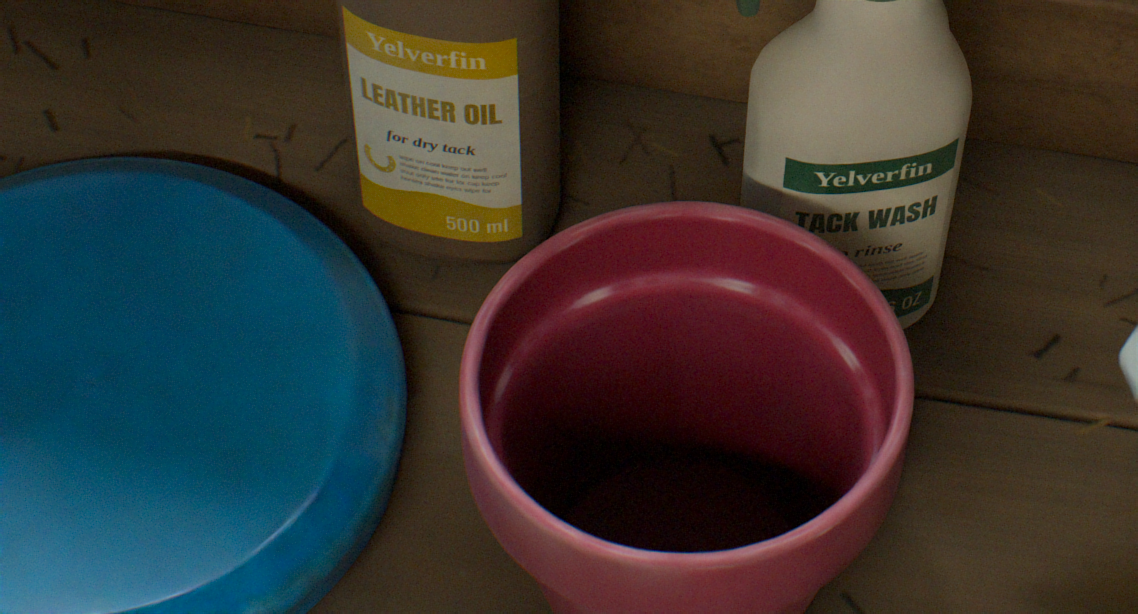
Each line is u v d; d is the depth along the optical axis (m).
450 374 0.869
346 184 0.926
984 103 0.956
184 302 0.848
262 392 0.825
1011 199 0.954
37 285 0.846
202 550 0.777
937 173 0.831
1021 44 0.929
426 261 0.904
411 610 0.799
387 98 0.836
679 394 0.821
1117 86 0.940
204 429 0.812
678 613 0.697
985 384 0.890
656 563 0.679
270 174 0.926
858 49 0.786
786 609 0.745
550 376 0.782
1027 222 0.946
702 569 0.681
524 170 0.866
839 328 0.782
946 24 0.801
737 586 0.691
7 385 0.815
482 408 0.742
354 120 0.861
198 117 0.942
